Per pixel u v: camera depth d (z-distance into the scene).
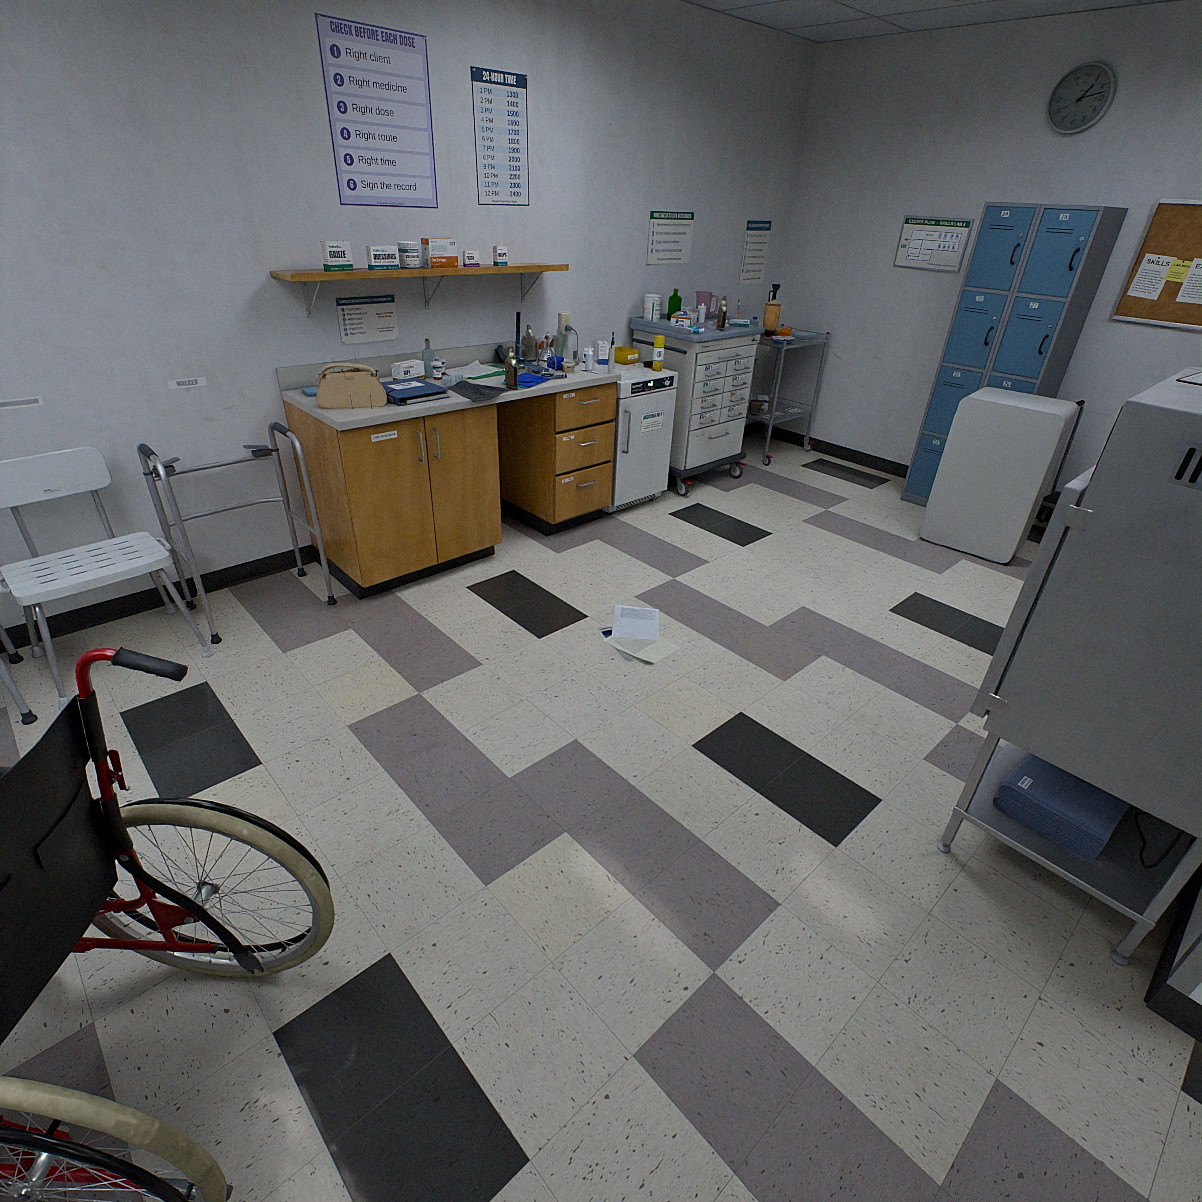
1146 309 3.796
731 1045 1.636
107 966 1.735
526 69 3.334
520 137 3.451
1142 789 1.656
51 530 2.782
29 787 1.109
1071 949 1.888
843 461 5.412
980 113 4.067
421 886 1.971
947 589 3.654
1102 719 1.671
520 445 3.896
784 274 5.308
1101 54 3.604
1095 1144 1.493
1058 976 1.819
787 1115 1.515
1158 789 1.630
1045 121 3.861
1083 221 3.531
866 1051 1.637
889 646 3.155
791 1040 1.651
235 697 2.651
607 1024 1.665
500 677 2.831
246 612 3.172
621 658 2.983
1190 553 1.437
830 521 4.373
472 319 3.682
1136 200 3.690
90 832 1.322
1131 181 3.680
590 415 3.742
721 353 4.293
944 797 2.357
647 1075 1.572
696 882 2.022
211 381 2.956
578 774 2.377
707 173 4.394
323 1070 1.553
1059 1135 1.504
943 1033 1.680
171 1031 1.610
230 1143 1.429
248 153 2.719
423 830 2.143
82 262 2.514
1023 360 3.930
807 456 5.481
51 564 2.591
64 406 2.648
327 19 2.716
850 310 5.022
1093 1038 1.685
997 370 4.044
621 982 1.756
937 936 1.904
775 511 4.477
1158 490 1.442
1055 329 3.773
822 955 1.842
